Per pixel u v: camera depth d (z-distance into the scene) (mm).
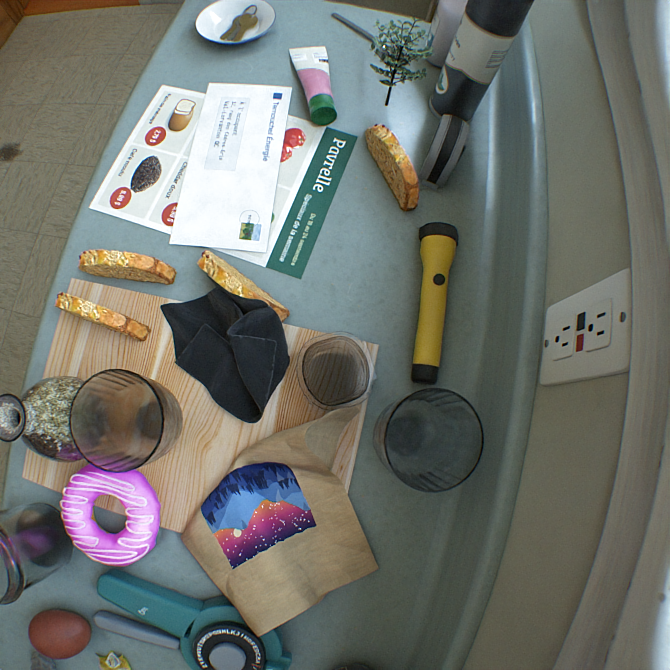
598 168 270
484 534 315
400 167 405
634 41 162
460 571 334
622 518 169
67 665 354
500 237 425
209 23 480
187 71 479
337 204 445
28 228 1404
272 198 443
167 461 396
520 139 398
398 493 394
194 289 428
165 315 410
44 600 369
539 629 214
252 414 398
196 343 403
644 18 156
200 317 415
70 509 352
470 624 293
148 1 1588
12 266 1379
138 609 345
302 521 382
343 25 494
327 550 376
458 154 397
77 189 1429
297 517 382
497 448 337
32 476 391
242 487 371
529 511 287
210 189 445
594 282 267
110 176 451
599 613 154
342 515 385
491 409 368
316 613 373
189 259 434
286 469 386
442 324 398
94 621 346
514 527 301
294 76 476
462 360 416
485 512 325
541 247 348
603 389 236
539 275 344
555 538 242
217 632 332
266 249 433
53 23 1617
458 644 290
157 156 455
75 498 356
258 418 393
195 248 436
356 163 454
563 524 239
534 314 338
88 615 368
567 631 185
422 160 455
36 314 1348
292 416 404
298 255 434
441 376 414
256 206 442
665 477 121
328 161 453
